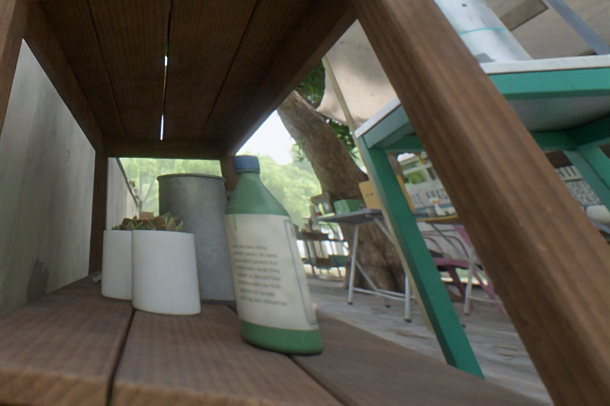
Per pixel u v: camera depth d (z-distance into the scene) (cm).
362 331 40.8
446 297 57.4
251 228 35.1
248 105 87.8
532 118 61.1
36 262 89.5
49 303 45.5
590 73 44.4
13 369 22.8
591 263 20.8
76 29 63.3
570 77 44.7
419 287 60.2
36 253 89.8
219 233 59.0
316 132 507.5
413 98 30.7
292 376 24.3
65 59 72.3
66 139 126.3
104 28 62.5
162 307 43.2
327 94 445.2
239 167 40.7
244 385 22.2
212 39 63.7
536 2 172.8
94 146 111.7
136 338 31.5
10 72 39.0
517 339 221.4
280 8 54.5
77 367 23.3
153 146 123.6
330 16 47.1
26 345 27.3
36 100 94.9
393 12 33.1
